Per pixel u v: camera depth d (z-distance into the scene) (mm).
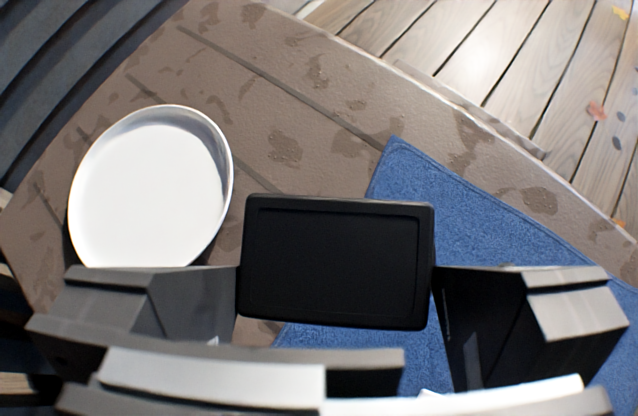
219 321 137
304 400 57
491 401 59
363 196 328
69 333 67
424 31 1045
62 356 70
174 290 98
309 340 293
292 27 404
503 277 91
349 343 289
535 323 72
